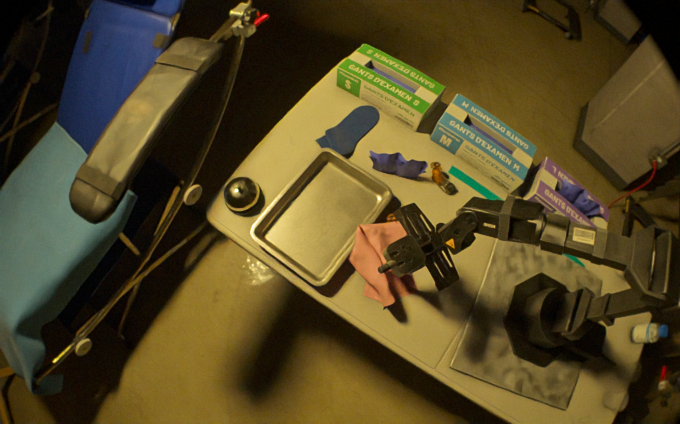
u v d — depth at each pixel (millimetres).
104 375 1321
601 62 1930
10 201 823
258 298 1431
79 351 964
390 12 1891
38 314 755
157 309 1408
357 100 816
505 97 1727
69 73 837
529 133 1668
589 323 489
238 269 1459
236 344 1382
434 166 729
